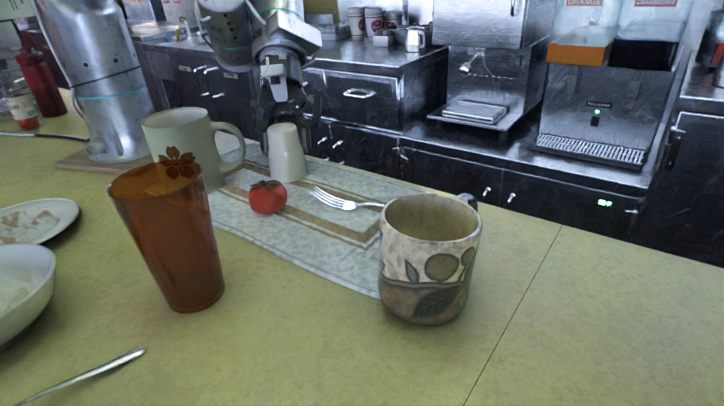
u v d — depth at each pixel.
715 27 1.243
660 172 1.218
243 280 0.493
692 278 0.454
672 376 0.354
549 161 1.430
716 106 1.064
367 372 0.374
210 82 2.215
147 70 2.541
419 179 1.748
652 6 1.155
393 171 1.821
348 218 0.589
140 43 2.450
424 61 1.714
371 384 0.363
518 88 1.632
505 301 0.440
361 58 1.724
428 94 1.818
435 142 1.628
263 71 0.648
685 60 1.542
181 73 2.340
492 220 0.572
